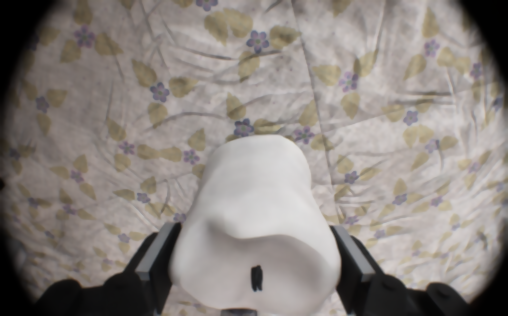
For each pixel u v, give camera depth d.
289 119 0.131
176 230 0.106
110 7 0.098
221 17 0.103
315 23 0.106
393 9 0.101
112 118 0.127
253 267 0.097
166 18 0.102
